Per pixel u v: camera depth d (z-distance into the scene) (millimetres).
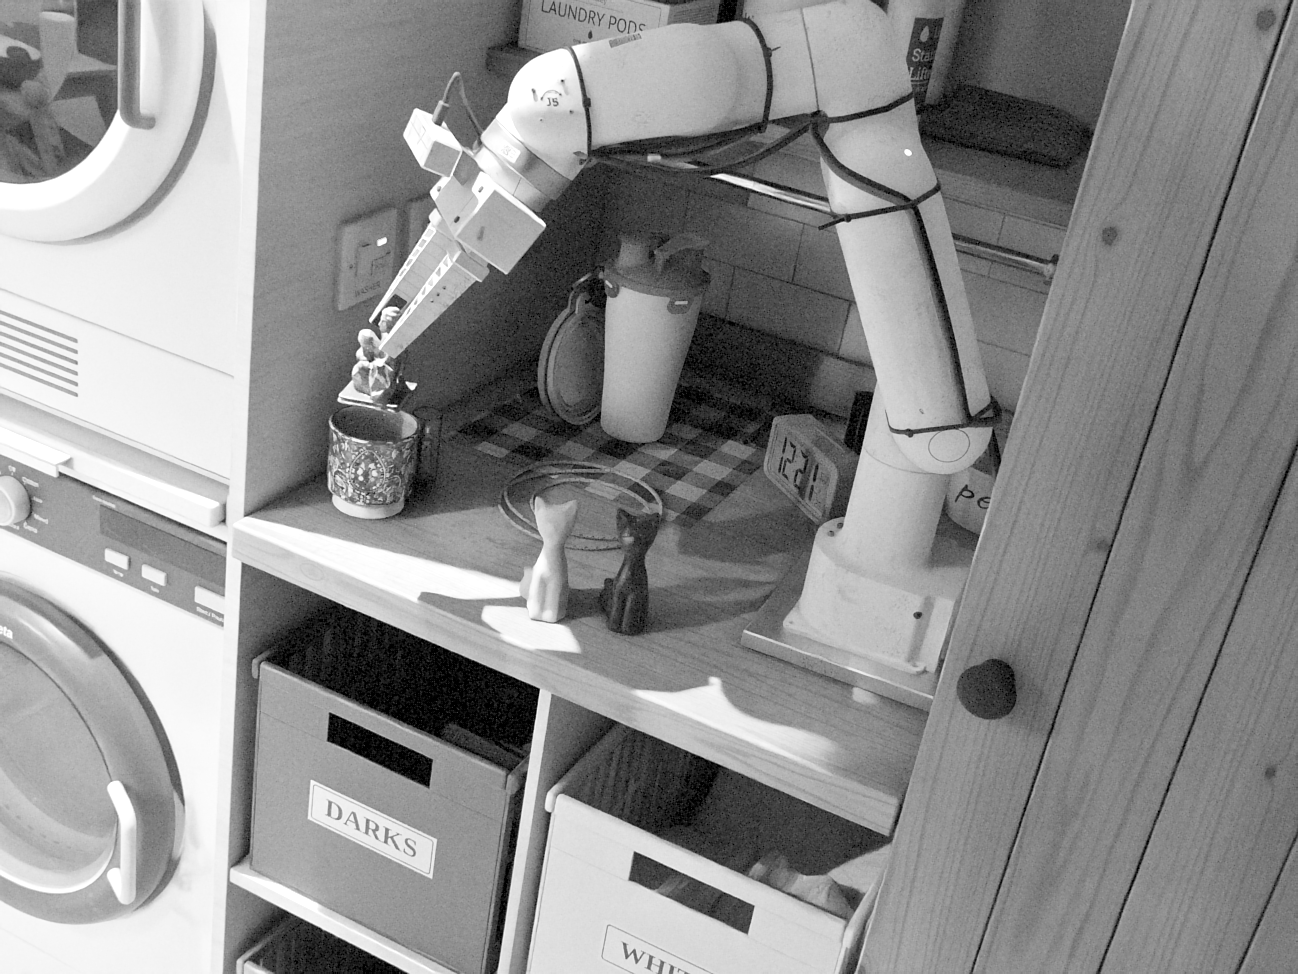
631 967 1476
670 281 1651
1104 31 1641
